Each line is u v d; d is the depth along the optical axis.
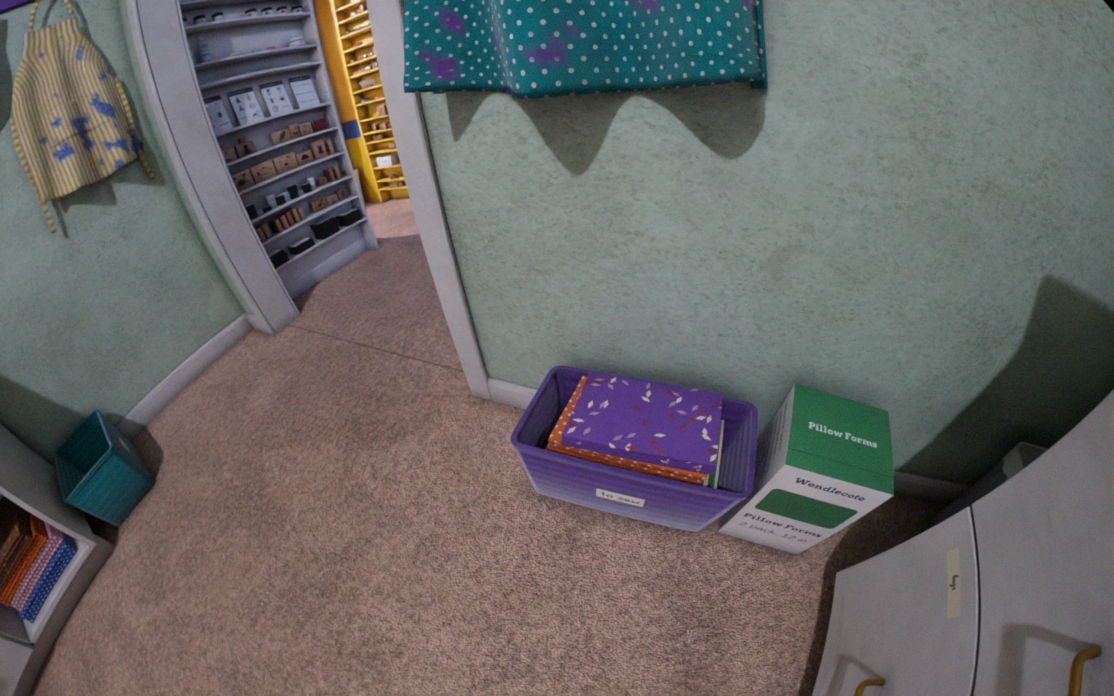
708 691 0.405
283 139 1.071
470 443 0.834
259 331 1.270
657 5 0.224
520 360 0.785
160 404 0.961
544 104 0.385
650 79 0.309
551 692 0.434
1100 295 0.169
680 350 0.603
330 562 0.616
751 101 0.296
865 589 0.352
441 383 0.985
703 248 0.458
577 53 0.285
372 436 0.861
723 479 0.623
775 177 0.350
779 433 0.506
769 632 0.465
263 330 1.254
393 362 1.063
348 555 0.630
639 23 0.261
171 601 0.489
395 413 0.914
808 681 0.377
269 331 1.226
